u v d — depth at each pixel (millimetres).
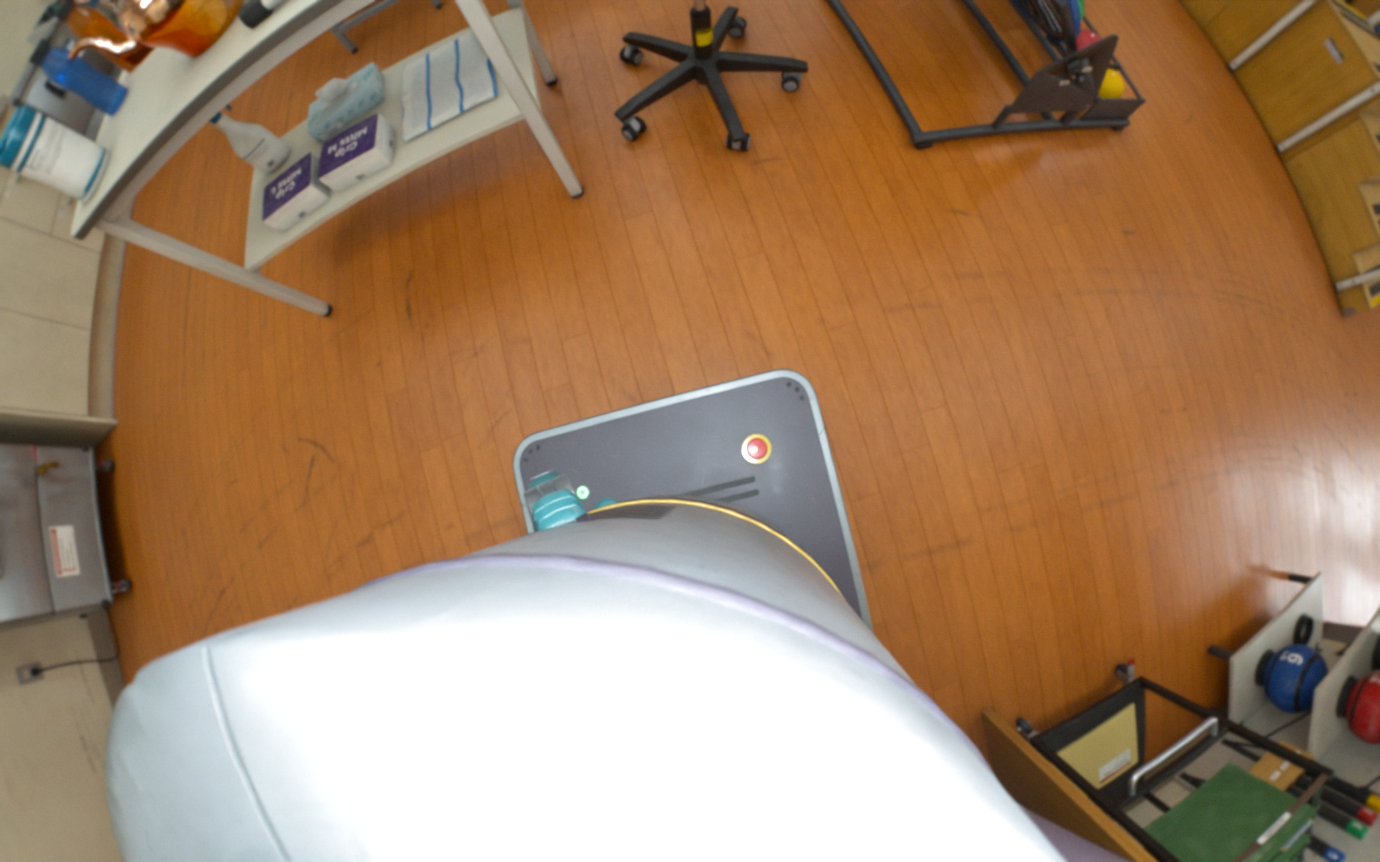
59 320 762
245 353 1052
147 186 1133
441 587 96
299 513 1016
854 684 99
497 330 1041
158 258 1095
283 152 755
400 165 763
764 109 1075
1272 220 1054
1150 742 942
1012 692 968
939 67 1085
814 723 70
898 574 993
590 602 99
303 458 1026
